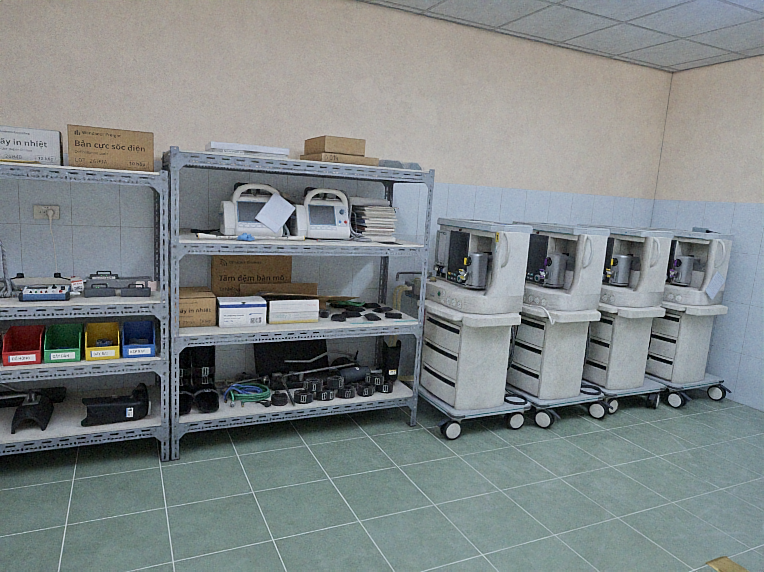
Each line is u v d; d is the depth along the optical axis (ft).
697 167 15.415
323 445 10.547
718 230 14.896
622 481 9.872
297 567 7.086
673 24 12.011
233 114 11.069
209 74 10.747
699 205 15.375
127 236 10.631
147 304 8.981
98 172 8.345
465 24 12.855
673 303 13.681
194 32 10.503
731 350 14.629
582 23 12.315
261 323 10.175
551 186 14.889
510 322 10.844
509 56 13.595
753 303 14.098
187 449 10.051
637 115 15.774
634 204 16.351
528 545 7.845
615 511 8.873
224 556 7.209
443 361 11.437
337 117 12.001
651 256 12.612
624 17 11.770
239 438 10.621
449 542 7.801
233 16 10.747
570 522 8.484
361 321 11.061
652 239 12.518
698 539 8.248
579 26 12.531
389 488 9.143
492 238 11.811
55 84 9.706
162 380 9.291
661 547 7.998
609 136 15.461
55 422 9.199
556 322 11.768
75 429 8.990
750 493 9.728
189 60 10.552
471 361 11.002
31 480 8.714
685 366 13.782
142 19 10.098
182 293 9.943
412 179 10.645
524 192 14.530
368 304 12.369
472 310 10.876
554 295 11.736
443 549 7.636
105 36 9.898
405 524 8.164
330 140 10.142
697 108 15.388
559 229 12.083
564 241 12.695
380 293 13.223
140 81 10.262
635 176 16.170
